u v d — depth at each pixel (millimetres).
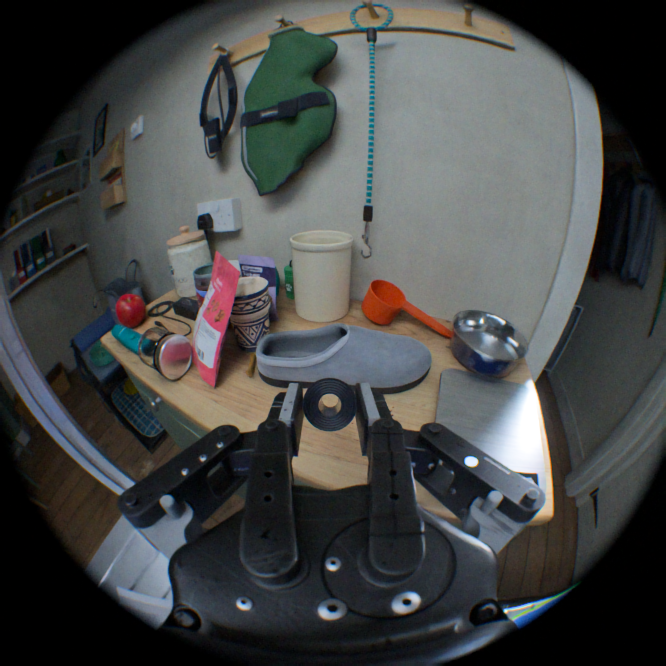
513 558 496
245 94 321
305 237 497
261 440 81
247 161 425
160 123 469
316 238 508
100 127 522
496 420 268
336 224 502
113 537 162
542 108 190
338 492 61
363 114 349
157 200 653
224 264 325
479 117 271
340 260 436
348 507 55
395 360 329
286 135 373
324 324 493
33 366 99
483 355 343
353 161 414
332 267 435
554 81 124
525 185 305
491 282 435
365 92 318
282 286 645
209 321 316
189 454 67
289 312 530
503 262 404
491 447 235
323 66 266
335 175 443
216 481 77
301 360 320
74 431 147
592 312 984
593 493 486
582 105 115
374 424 92
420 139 344
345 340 326
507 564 481
